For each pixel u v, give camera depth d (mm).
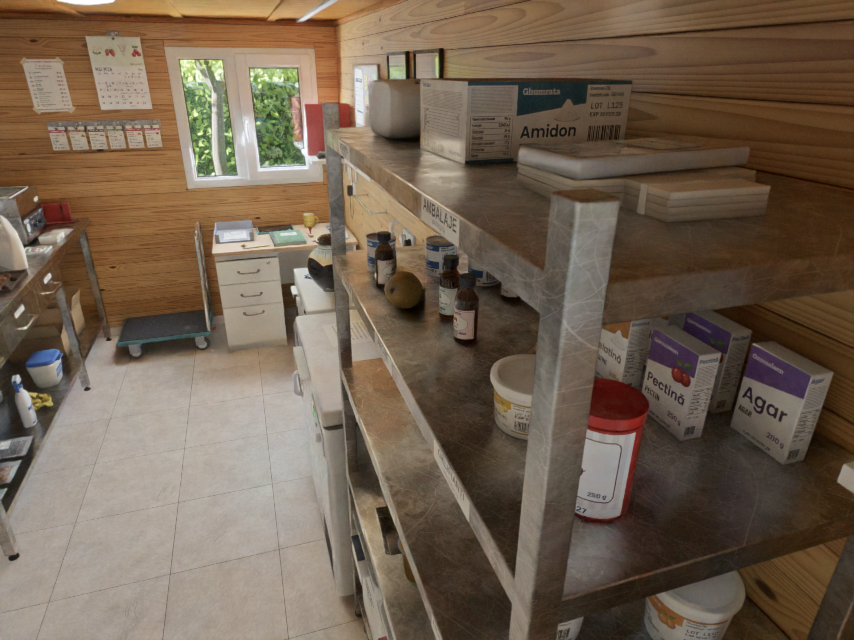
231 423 3171
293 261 4314
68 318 3280
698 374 716
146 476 2760
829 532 634
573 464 463
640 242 491
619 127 949
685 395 737
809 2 727
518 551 531
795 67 755
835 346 748
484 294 1244
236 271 3723
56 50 3427
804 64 743
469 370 932
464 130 859
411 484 1179
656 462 717
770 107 797
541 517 477
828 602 756
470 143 866
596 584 548
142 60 3555
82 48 3462
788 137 776
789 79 765
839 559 733
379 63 2819
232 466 2830
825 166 732
